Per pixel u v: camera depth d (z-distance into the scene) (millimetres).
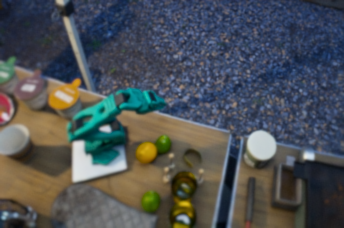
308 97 1965
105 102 631
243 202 719
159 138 781
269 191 755
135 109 655
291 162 761
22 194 618
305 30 2653
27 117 791
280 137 1666
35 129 768
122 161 737
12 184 630
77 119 620
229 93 1885
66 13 871
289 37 2505
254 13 2735
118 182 703
